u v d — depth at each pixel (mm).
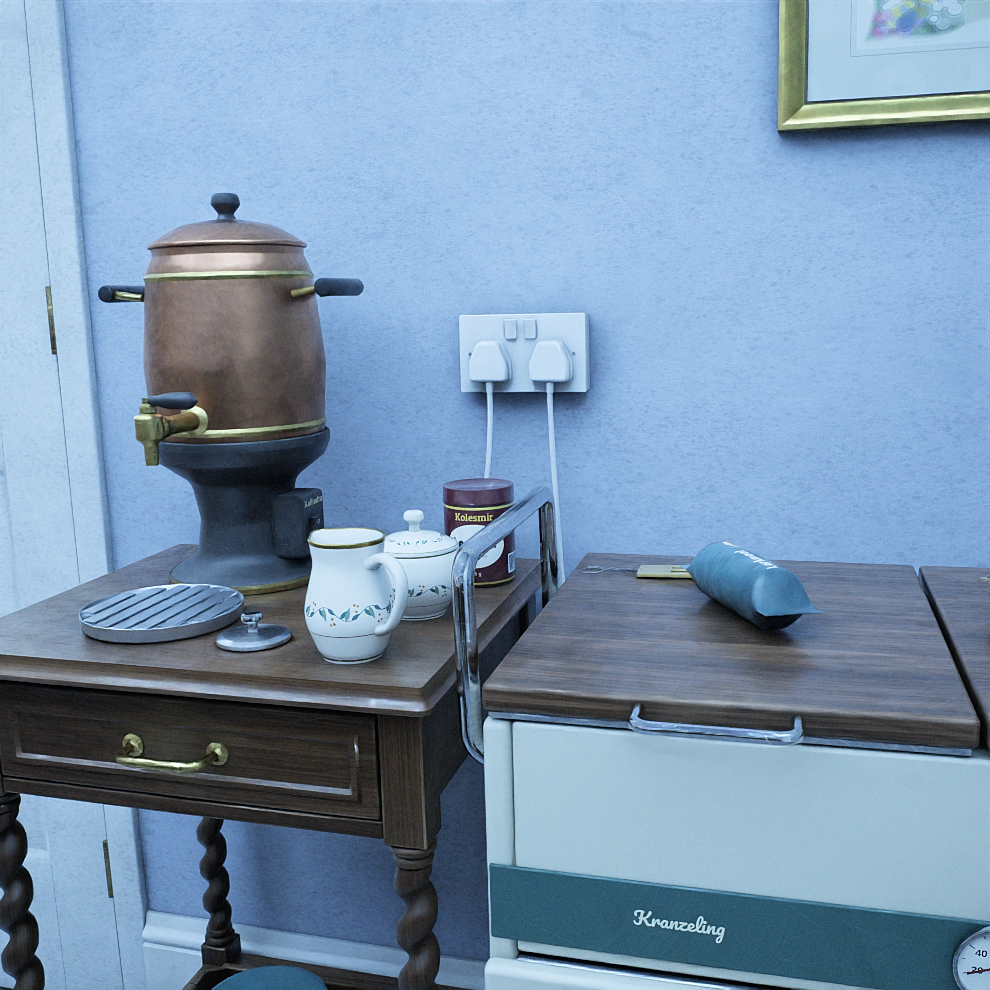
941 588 995
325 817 904
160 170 1317
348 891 1440
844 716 713
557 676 792
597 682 777
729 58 1118
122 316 1370
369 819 896
